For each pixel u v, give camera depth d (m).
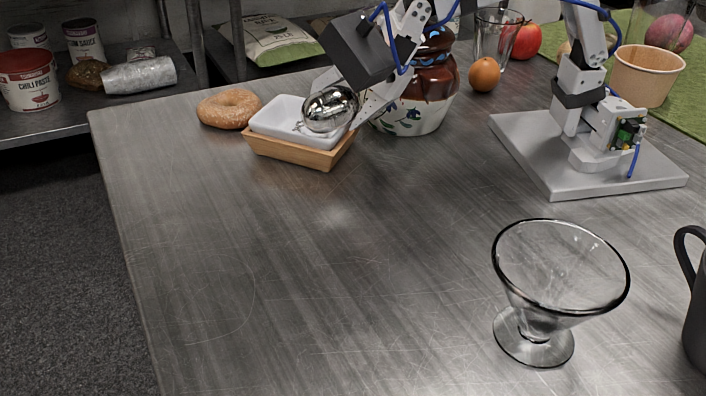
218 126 0.724
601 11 0.513
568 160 0.668
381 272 0.531
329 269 0.532
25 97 1.900
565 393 0.432
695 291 0.437
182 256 0.541
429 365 0.449
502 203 0.624
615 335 0.479
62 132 1.868
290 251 0.551
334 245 0.560
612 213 0.616
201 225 0.578
